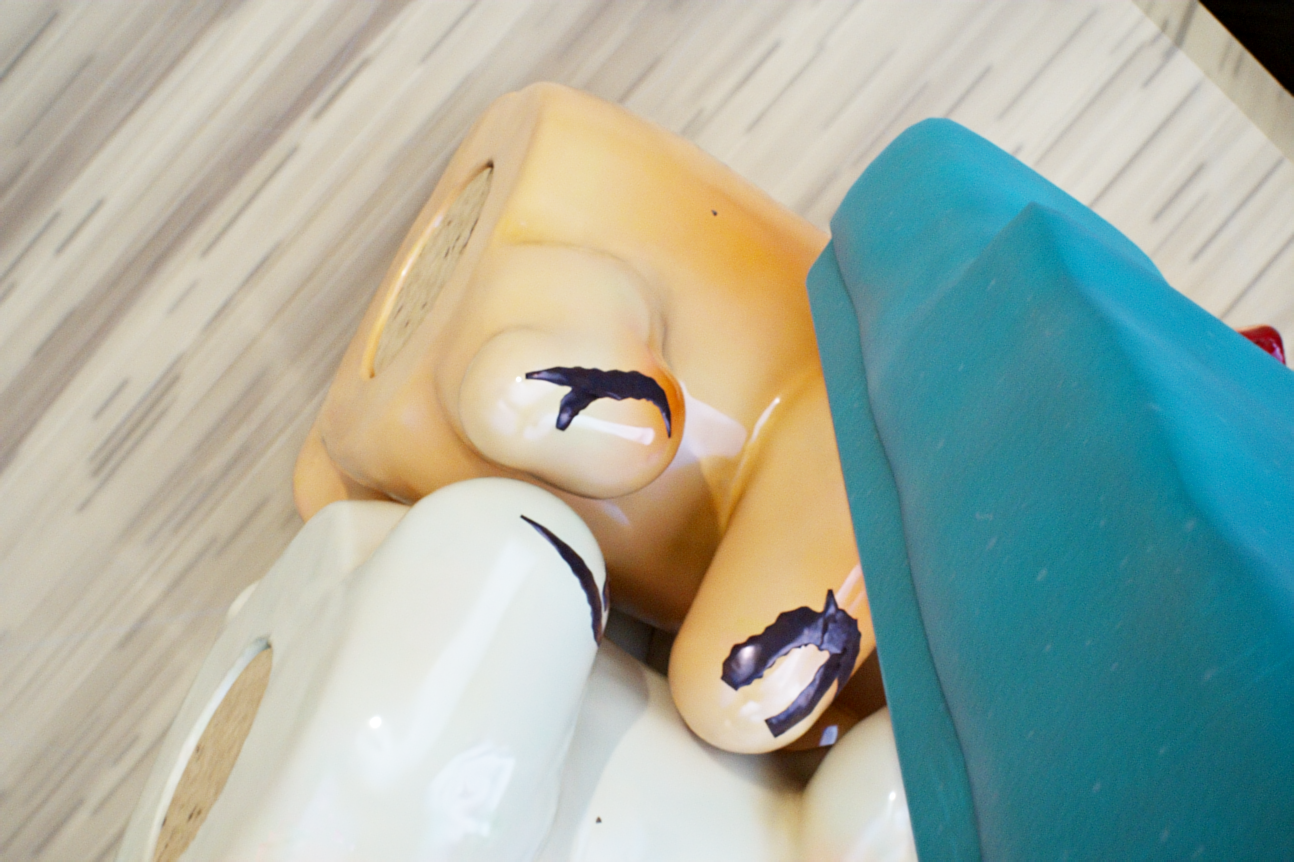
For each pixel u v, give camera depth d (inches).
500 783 4.83
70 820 6.65
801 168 6.58
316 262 6.46
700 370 5.54
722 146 6.54
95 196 6.35
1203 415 3.16
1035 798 2.64
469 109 6.43
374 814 4.73
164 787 5.65
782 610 5.31
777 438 5.54
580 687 5.01
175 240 6.40
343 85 6.38
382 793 4.73
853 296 4.83
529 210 5.44
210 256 6.42
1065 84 6.62
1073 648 2.83
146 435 6.48
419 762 4.74
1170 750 2.44
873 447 4.15
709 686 5.29
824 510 5.39
